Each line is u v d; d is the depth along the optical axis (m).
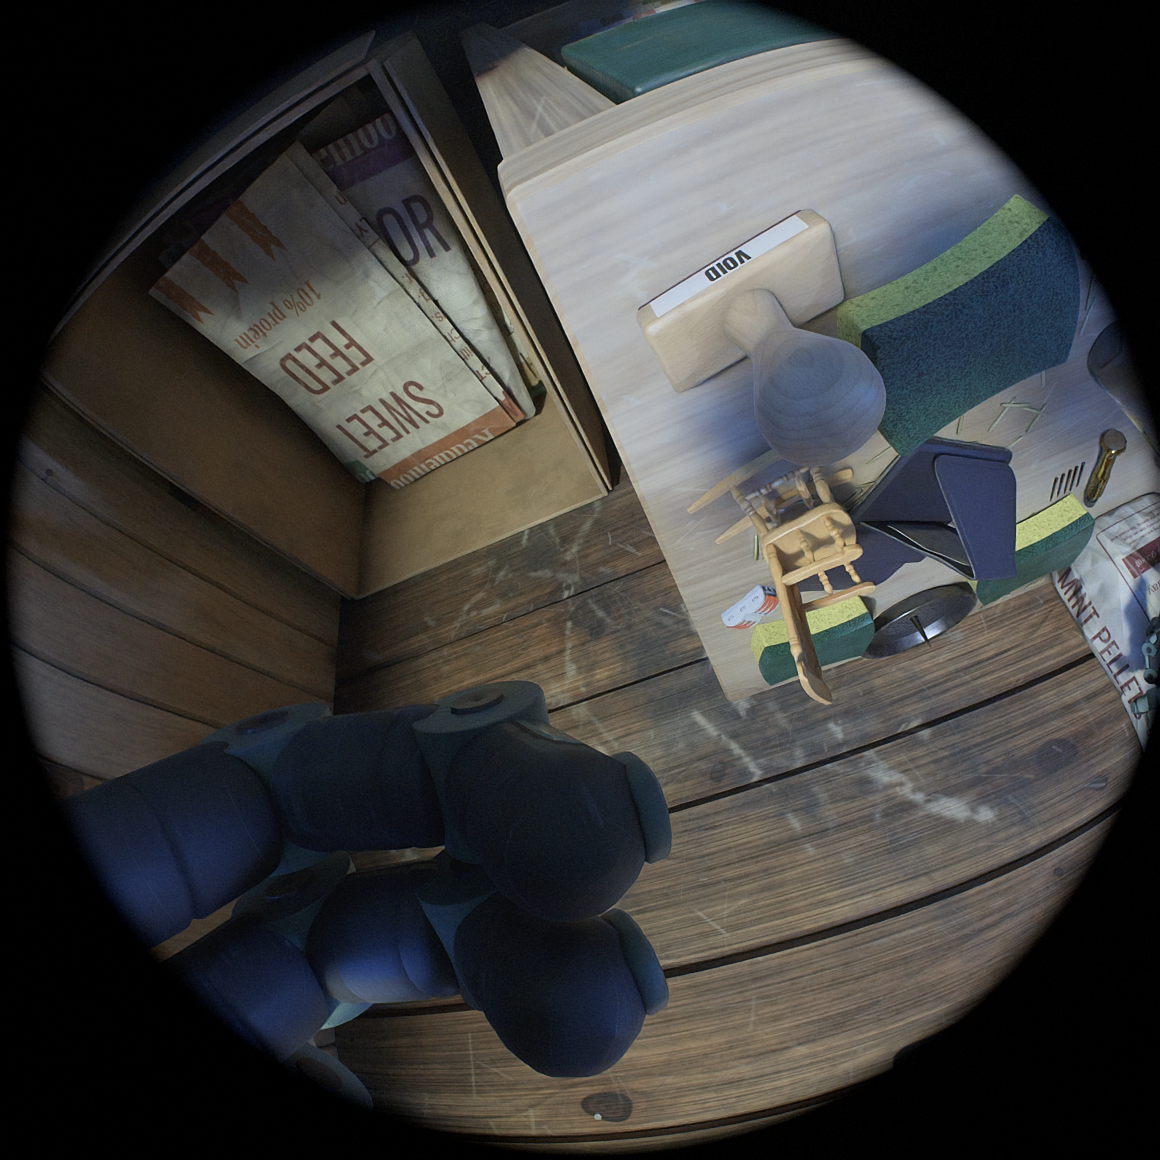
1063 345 0.168
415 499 0.840
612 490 0.735
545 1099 0.398
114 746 0.408
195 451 0.563
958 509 0.234
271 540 0.641
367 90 0.478
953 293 0.152
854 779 0.453
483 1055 0.434
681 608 0.601
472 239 0.411
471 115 0.734
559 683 0.609
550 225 0.134
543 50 0.498
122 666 0.445
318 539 0.735
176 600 0.532
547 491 0.741
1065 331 0.162
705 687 0.546
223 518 0.640
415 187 0.511
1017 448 0.265
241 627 0.610
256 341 0.591
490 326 0.665
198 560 0.580
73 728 0.374
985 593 0.355
